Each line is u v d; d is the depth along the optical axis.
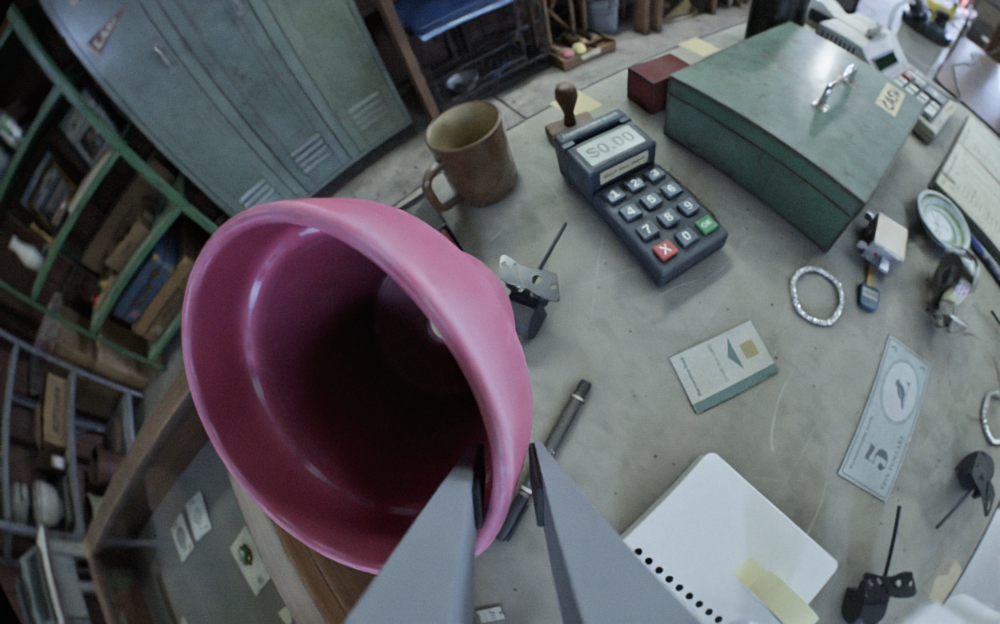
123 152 0.557
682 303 0.343
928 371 0.293
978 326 0.306
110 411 0.924
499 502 0.094
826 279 0.344
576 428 0.303
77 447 0.638
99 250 0.734
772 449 0.284
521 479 0.288
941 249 0.351
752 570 0.220
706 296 0.345
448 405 0.204
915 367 0.296
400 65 1.669
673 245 0.329
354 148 1.378
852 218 0.296
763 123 0.316
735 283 0.348
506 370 0.098
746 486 0.249
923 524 0.233
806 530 0.251
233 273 0.099
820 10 0.480
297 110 1.060
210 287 0.090
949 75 0.544
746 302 0.340
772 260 0.356
